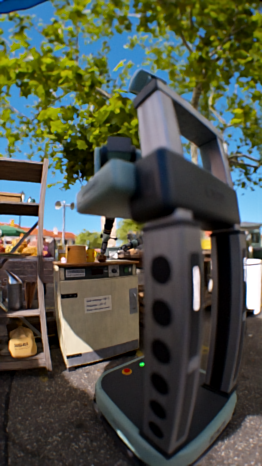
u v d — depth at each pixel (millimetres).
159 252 350
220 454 275
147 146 408
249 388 602
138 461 279
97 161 552
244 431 345
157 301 345
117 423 396
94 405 589
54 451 339
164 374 302
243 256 498
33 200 1045
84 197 506
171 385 281
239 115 1729
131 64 6854
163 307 329
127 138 557
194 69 2274
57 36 2766
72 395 725
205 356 1053
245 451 243
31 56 1420
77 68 1838
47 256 2948
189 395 278
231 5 1242
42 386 765
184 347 279
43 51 2677
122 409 441
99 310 1089
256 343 1038
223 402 396
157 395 308
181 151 372
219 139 572
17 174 1117
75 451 358
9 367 761
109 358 1157
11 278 948
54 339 1366
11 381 743
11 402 570
